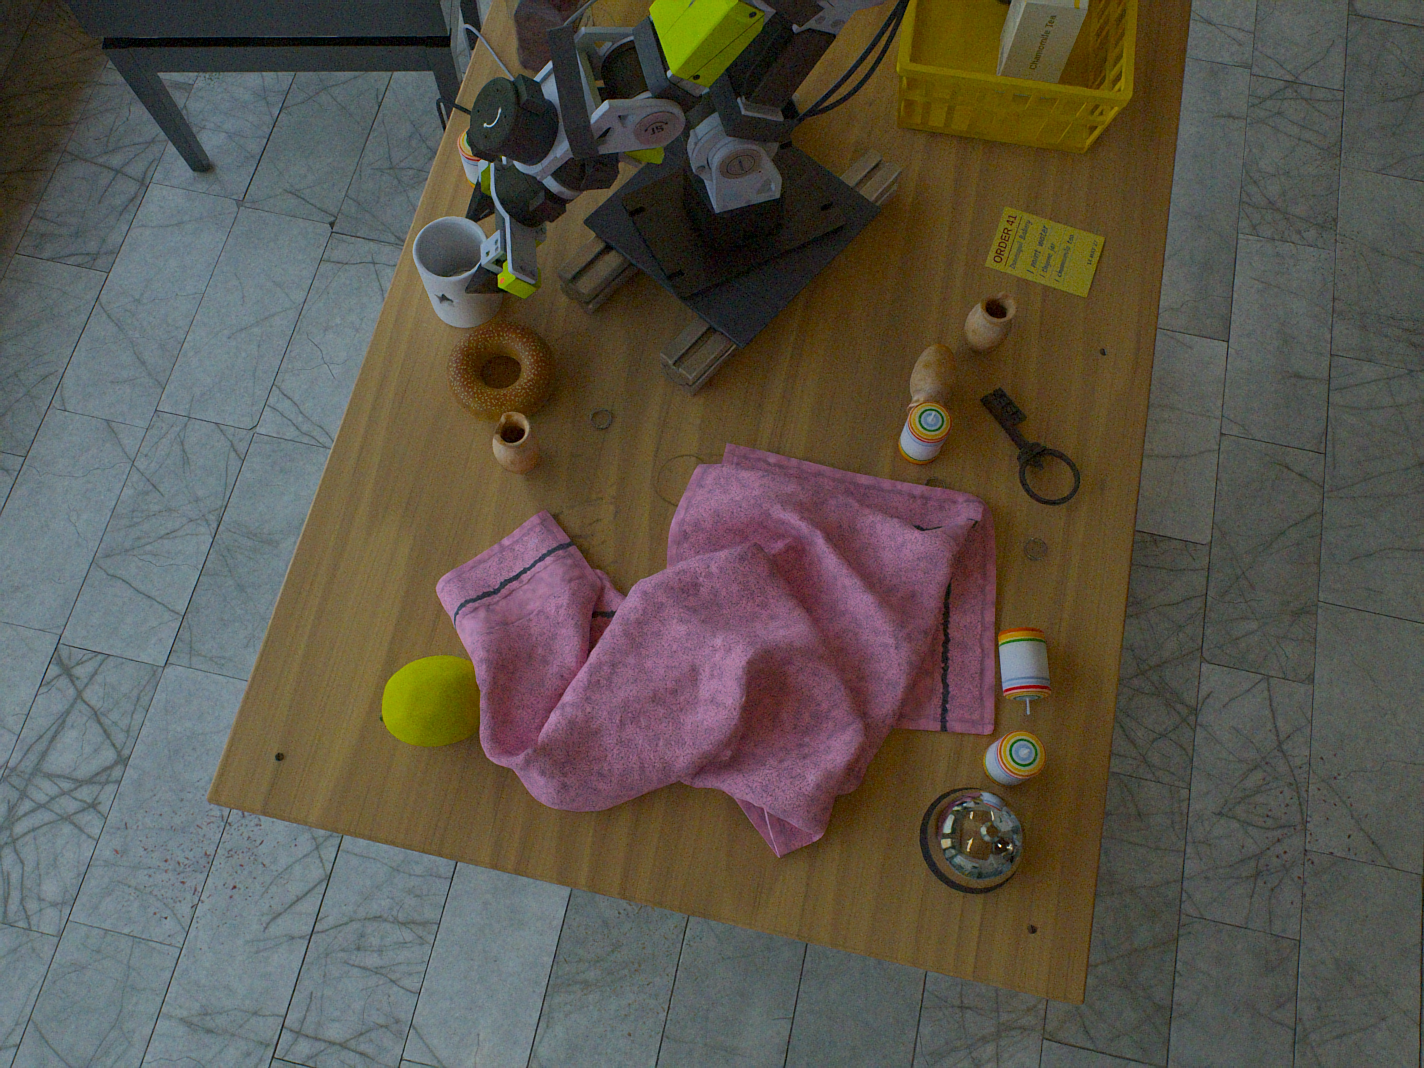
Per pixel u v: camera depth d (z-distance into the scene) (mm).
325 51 1843
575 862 975
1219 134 2196
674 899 966
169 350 2020
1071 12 1118
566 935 1715
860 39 1258
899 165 1206
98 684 1828
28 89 2195
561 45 900
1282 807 1788
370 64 1872
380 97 2199
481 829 982
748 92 932
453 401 1112
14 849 1745
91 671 1835
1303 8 2296
